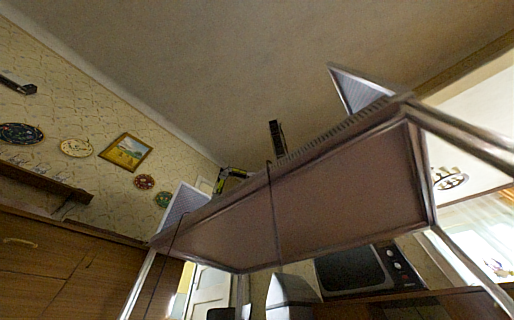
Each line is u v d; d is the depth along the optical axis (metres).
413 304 0.967
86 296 0.776
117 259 0.928
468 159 2.997
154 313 0.924
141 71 2.004
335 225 0.864
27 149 1.192
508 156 0.241
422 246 1.199
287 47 1.842
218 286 2.185
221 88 2.141
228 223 0.847
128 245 0.992
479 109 2.343
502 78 2.065
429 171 0.535
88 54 1.884
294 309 1.126
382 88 0.480
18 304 0.641
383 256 1.075
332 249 1.028
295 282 1.365
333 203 0.724
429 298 0.824
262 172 0.591
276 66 1.970
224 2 1.595
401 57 1.909
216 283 2.269
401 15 1.661
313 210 0.763
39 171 1.095
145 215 1.557
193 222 0.787
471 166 3.118
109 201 1.400
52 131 1.360
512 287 0.655
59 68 1.685
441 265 1.087
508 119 2.451
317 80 2.077
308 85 2.118
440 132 0.326
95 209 1.302
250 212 0.774
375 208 0.752
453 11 1.641
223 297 2.016
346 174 0.596
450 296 0.740
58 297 0.717
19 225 0.740
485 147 0.263
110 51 1.864
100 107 1.797
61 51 1.803
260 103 2.278
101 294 0.814
